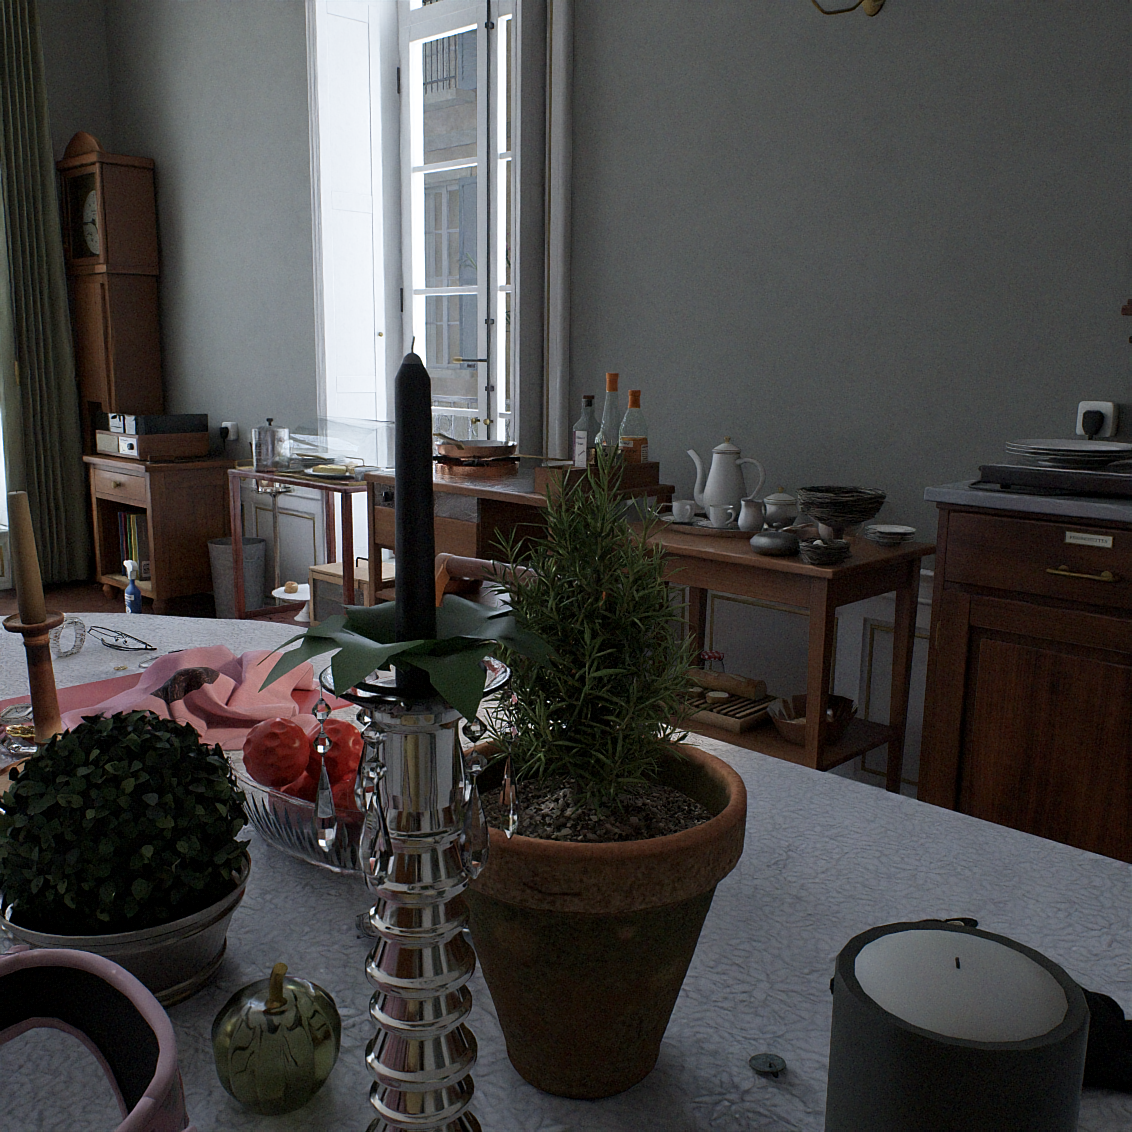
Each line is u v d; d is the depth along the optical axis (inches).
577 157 143.53
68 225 220.51
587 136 141.94
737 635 135.71
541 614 28.83
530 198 147.11
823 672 99.97
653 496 131.22
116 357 217.09
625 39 135.86
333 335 180.61
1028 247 106.38
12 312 212.93
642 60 134.52
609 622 27.43
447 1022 22.51
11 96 208.94
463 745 54.86
